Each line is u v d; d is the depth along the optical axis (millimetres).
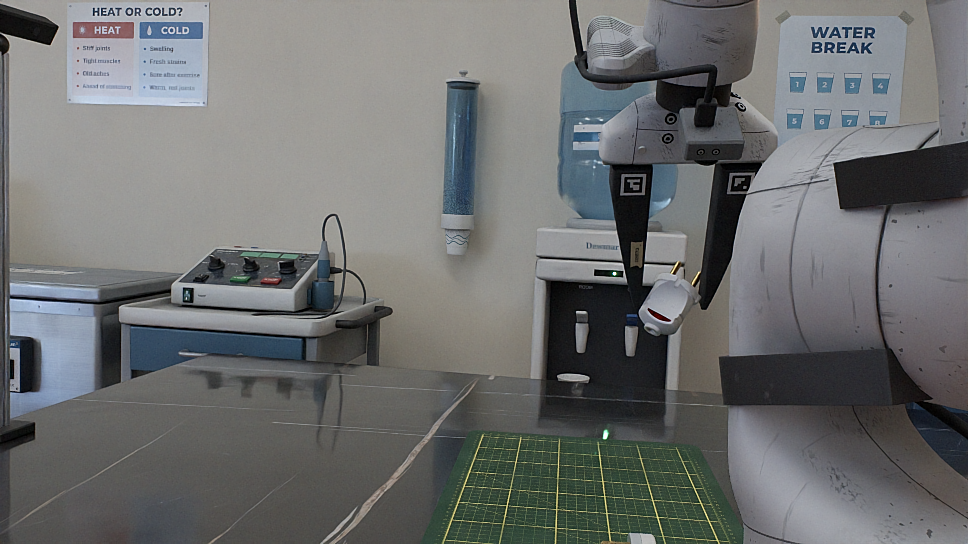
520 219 2194
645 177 631
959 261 234
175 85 2357
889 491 282
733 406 299
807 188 281
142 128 2387
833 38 2016
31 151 2461
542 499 893
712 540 800
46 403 1876
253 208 2337
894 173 245
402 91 2233
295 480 929
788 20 2033
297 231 2317
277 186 2319
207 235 2370
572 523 829
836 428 301
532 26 2155
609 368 1886
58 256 2467
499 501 882
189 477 925
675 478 980
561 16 2139
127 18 2372
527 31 2159
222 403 1254
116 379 1906
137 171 2399
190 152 2363
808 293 275
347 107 2265
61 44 2420
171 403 1242
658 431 1192
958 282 235
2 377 1049
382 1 2227
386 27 2230
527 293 2203
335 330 1787
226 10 2315
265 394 1320
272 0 2287
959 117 231
